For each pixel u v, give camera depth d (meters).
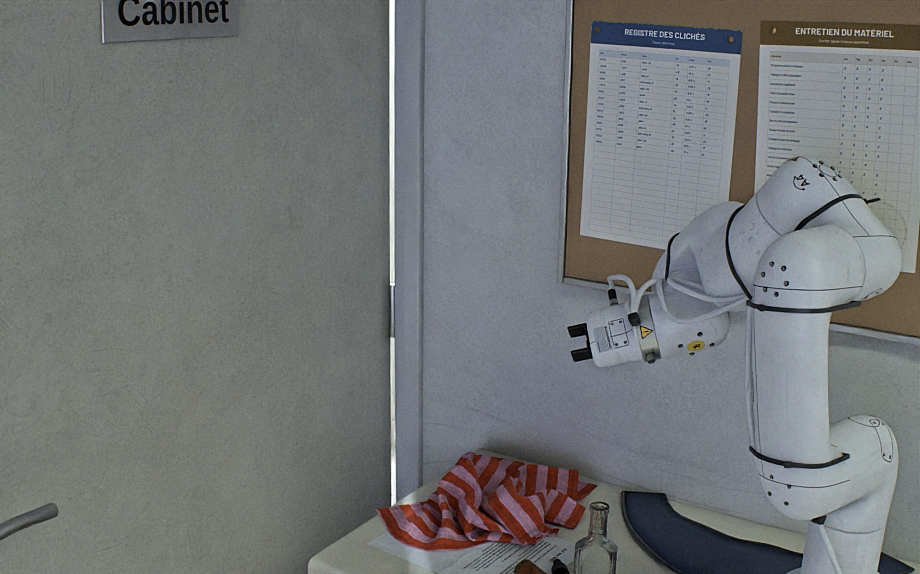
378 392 1.637
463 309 1.555
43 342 1.051
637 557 1.265
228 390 1.323
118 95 1.090
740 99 1.230
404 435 1.661
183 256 1.217
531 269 1.471
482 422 1.581
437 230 1.551
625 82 1.312
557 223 1.431
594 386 1.453
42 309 1.044
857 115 1.151
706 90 1.252
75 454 1.109
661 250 1.336
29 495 1.058
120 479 1.175
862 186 1.166
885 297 1.178
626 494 1.425
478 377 1.567
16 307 1.014
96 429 1.132
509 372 1.532
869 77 1.133
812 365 0.861
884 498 0.950
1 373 1.008
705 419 1.363
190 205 1.214
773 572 1.208
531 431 1.532
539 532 1.285
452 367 1.592
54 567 1.100
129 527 1.197
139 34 1.098
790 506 0.897
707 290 1.074
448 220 1.536
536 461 1.539
